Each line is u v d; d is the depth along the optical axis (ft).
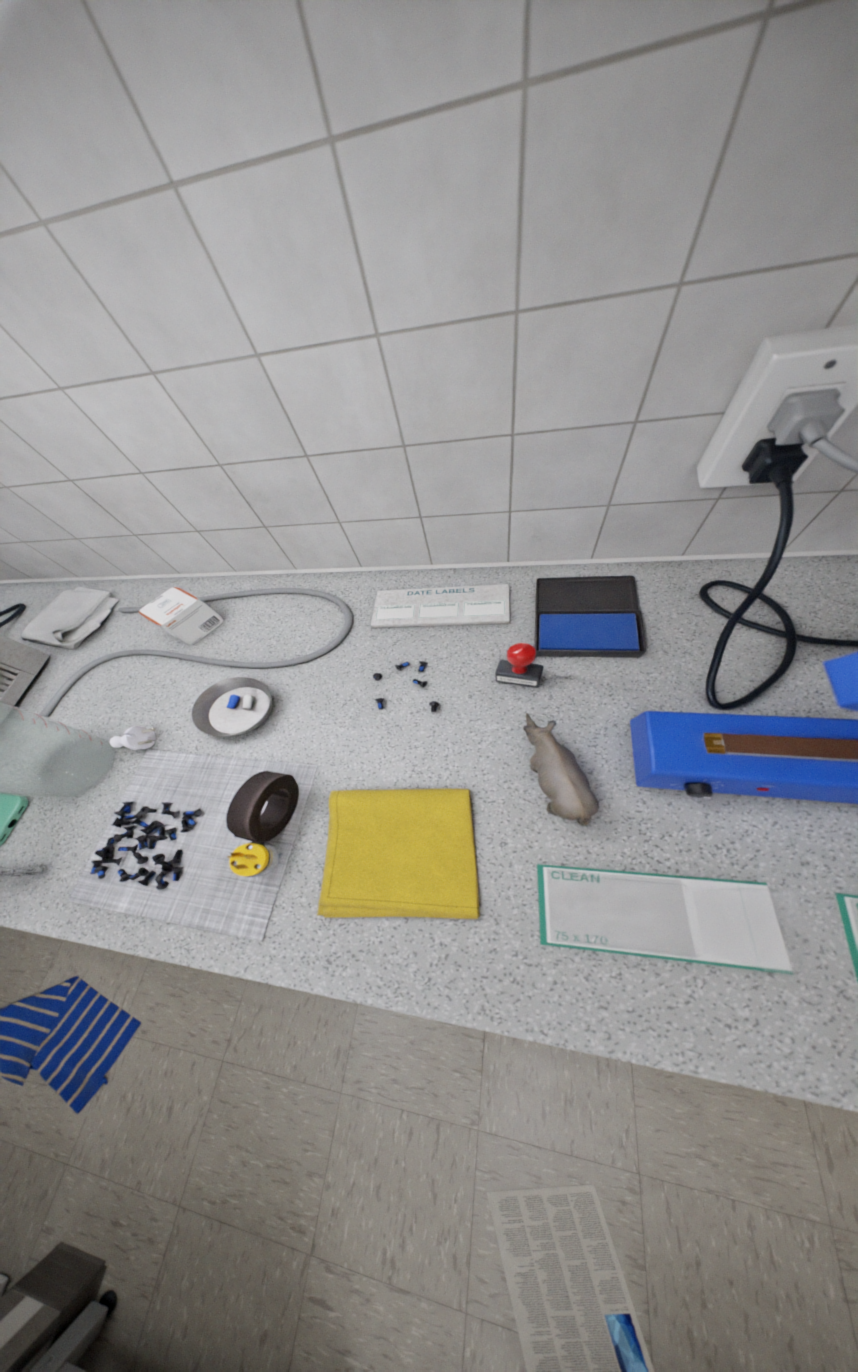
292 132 0.756
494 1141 2.907
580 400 1.147
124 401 1.301
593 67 0.660
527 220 0.829
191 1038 3.542
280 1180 3.001
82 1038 3.686
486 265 0.901
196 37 0.674
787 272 0.859
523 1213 2.715
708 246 0.836
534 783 1.337
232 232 0.895
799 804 1.174
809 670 1.363
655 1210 2.624
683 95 0.676
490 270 0.908
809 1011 0.960
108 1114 3.378
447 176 0.786
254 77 0.704
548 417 1.201
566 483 1.409
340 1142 3.046
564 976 1.073
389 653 1.712
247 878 1.343
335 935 1.217
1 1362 2.380
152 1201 3.066
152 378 1.221
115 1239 2.999
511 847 1.253
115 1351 2.730
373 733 1.536
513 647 1.321
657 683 1.435
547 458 1.327
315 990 1.156
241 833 1.220
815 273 0.856
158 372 1.202
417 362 1.100
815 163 0.725
